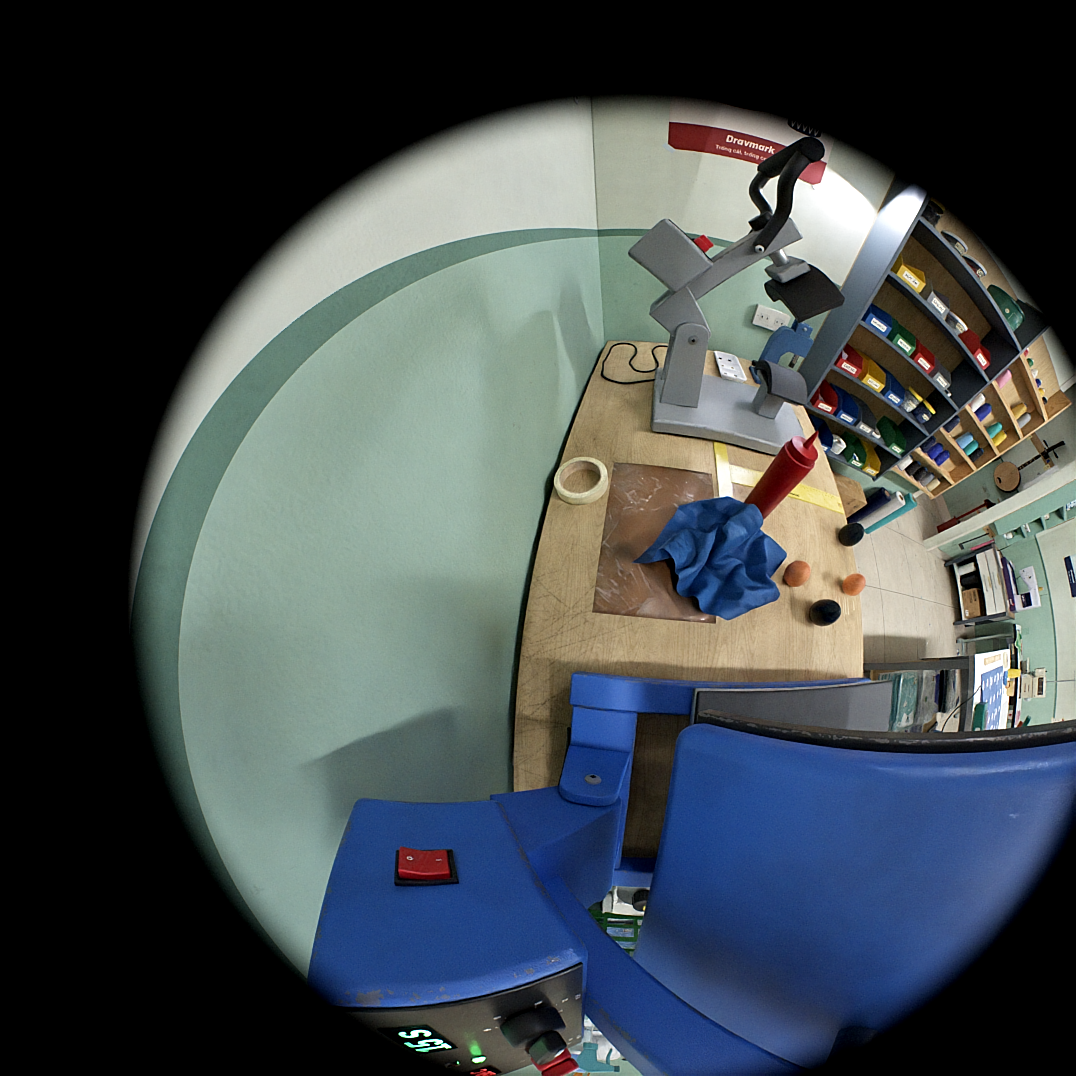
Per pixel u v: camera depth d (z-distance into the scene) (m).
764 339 0.480
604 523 0.403
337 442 0.062
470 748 0.237
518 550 0.362
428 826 0.070
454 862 0.054
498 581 0.311
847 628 0.368
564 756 0.316
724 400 0.429
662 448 0.442
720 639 0.365
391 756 0.118
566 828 0.139
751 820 0.077
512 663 0.370
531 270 0.133
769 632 0.367
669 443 0.445
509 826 0.097
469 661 0.250
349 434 0.068
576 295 0.281
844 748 0.078
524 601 0.406
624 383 0.483
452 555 0.209
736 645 0.363
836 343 0.320
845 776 0.057
